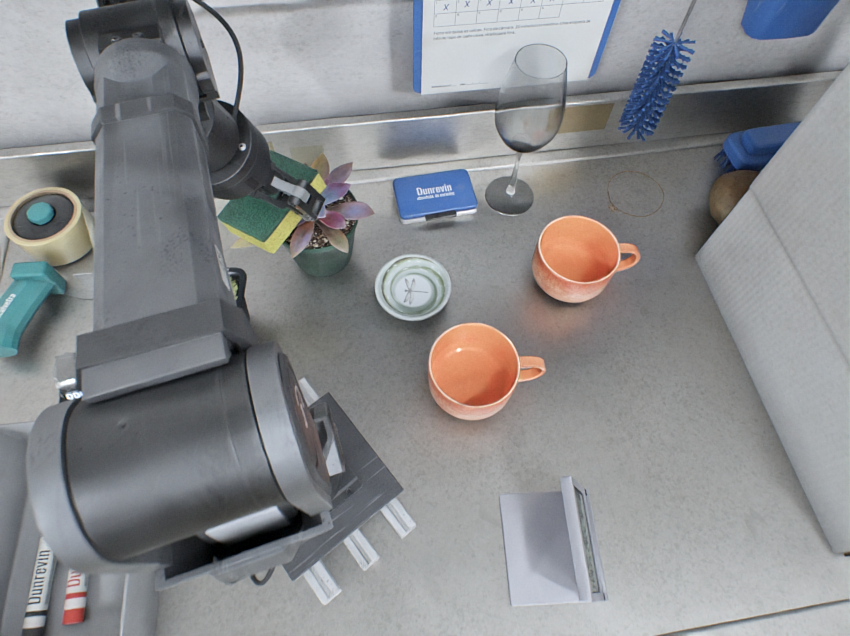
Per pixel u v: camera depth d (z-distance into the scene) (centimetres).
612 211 80.1
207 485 18.4
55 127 71.5
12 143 72.6
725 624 56.1
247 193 50.7
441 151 81.1
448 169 82.5
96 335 20.2
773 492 62.5
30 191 75.5
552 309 72.5
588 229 72.3
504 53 65.2
